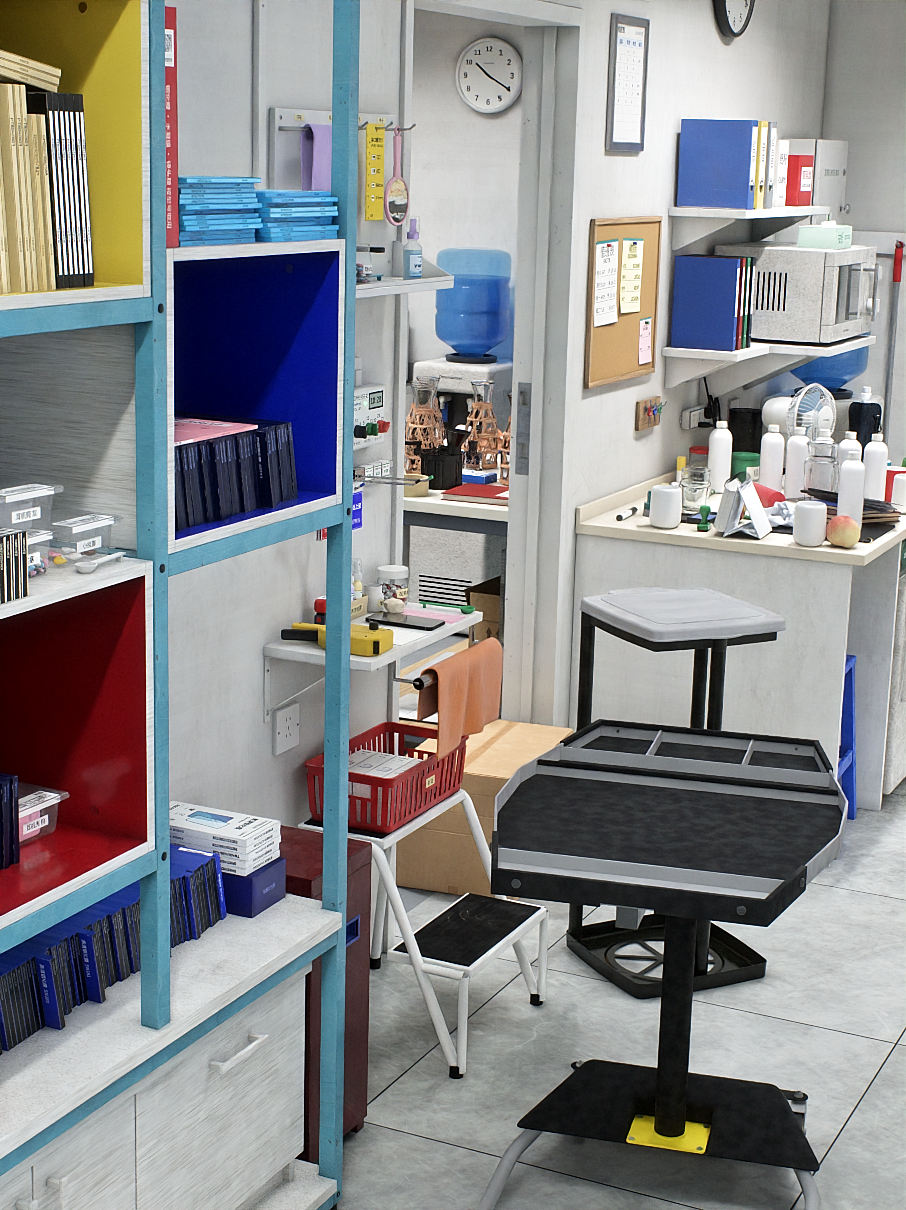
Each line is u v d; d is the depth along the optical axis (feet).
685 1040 10.922
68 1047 8.720
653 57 16.981
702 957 13.796
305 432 9.823
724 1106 11.193
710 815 10.098
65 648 8.654
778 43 20.035
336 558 9.956
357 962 11.372
